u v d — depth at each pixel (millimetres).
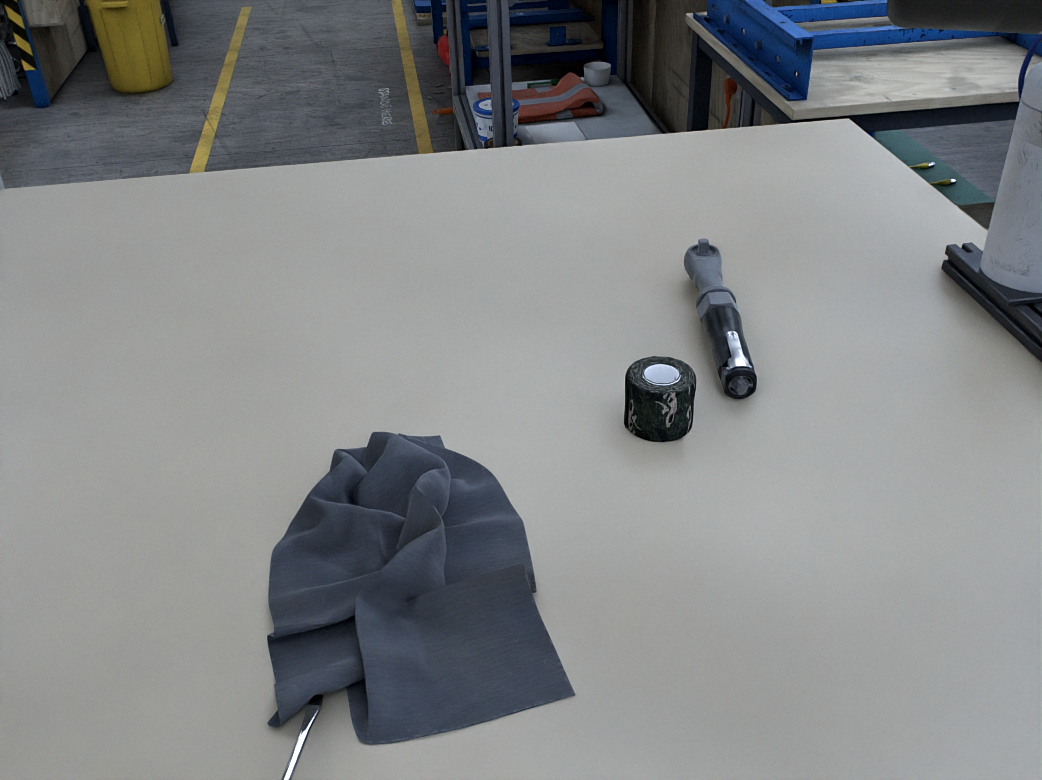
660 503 805
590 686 659
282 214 1287
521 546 767
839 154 1394
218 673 677
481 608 710
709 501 805
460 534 767
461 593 711
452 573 746
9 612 729
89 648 699
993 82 1607
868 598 715
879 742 617
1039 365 950
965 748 612
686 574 740
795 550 757
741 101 2217
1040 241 962
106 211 1311
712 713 638
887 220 1218
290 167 1417
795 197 1281
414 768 612
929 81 1620
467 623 703
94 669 683
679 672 666
